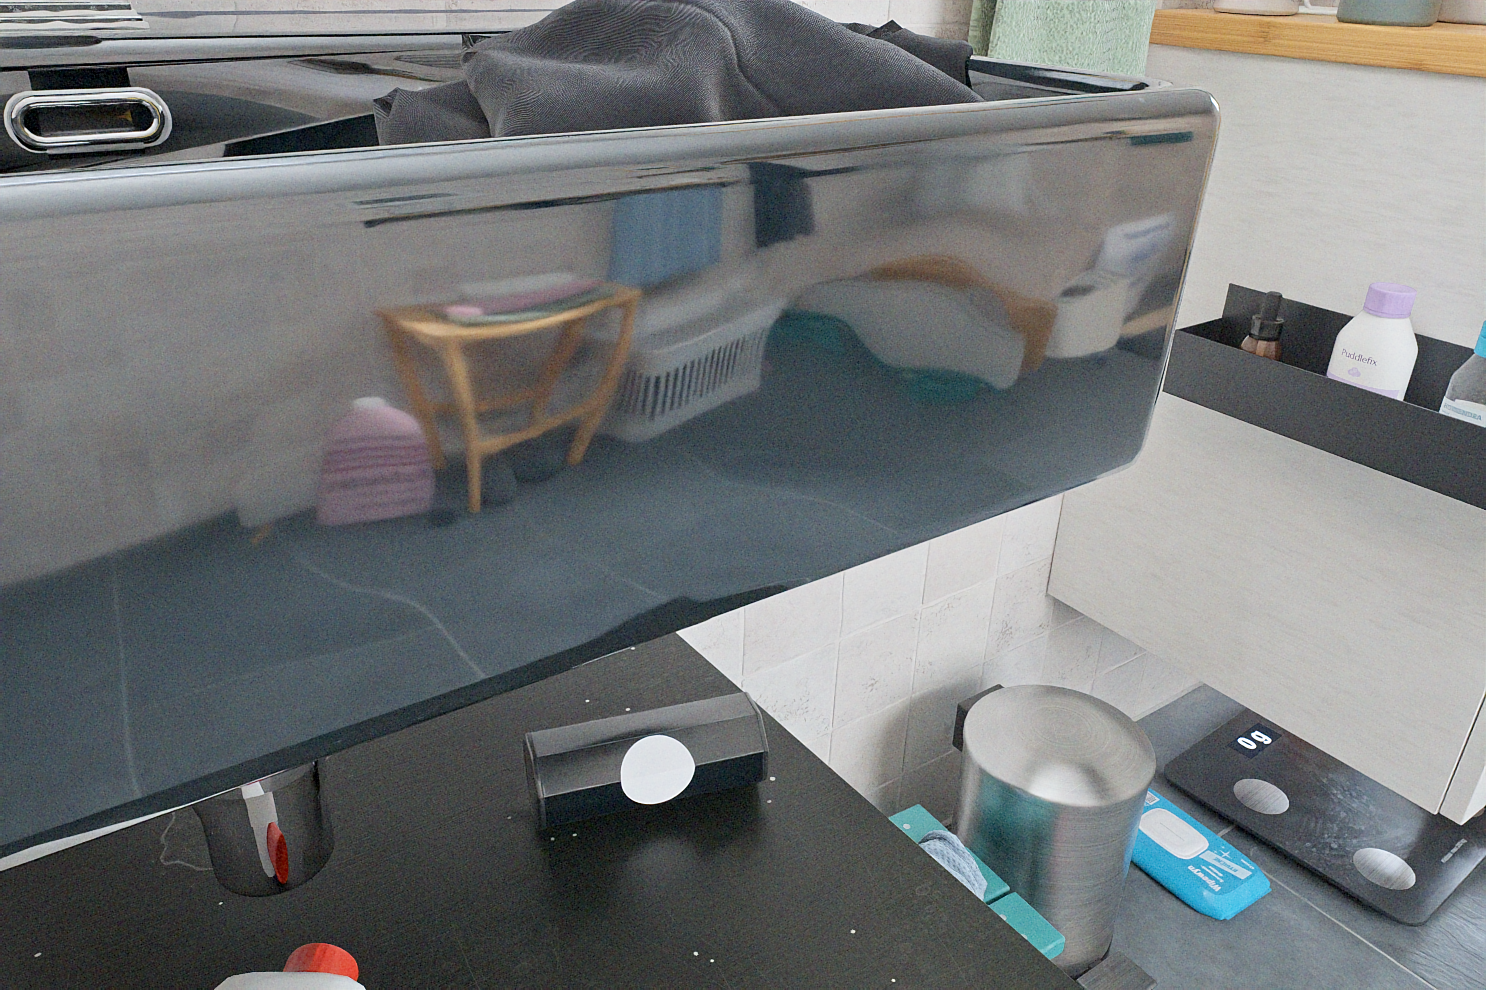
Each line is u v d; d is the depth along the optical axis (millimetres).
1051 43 811
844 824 625
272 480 233
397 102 358
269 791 477
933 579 1076
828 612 1003
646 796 609
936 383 344
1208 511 1014
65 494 211
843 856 603
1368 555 901
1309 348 897
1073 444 402
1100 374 394
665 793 613
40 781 230
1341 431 825
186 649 237
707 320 283
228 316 215
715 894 577
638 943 547
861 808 637
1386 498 878
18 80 420
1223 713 1465
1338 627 937
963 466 369
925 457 356
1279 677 995
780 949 546
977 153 315
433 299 238
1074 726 1023
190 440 220
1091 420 402
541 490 274
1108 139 346
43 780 230
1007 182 327
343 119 491
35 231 192
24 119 423
